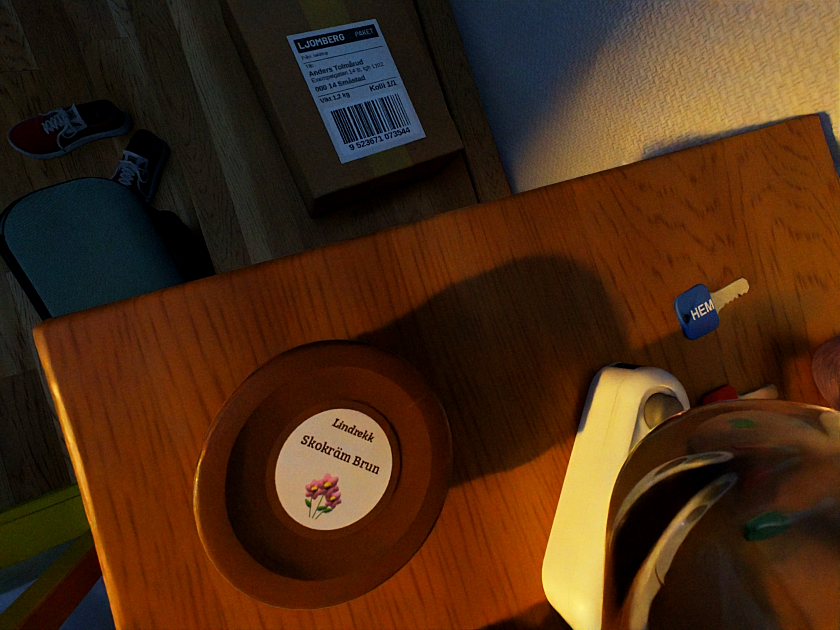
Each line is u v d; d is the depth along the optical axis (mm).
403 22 480
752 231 237
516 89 552
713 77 330
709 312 217
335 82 445
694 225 223
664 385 170
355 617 149
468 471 168
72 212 532
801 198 253
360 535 129
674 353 209
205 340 143
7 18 822
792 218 249
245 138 496
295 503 124
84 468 130
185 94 480
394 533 132
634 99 397
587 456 174
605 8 398
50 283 517
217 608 137
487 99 619
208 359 143
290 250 498
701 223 225
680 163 225
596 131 450
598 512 158
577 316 193
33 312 781
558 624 174
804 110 286
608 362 196
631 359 200
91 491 130
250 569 118
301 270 156
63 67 839
